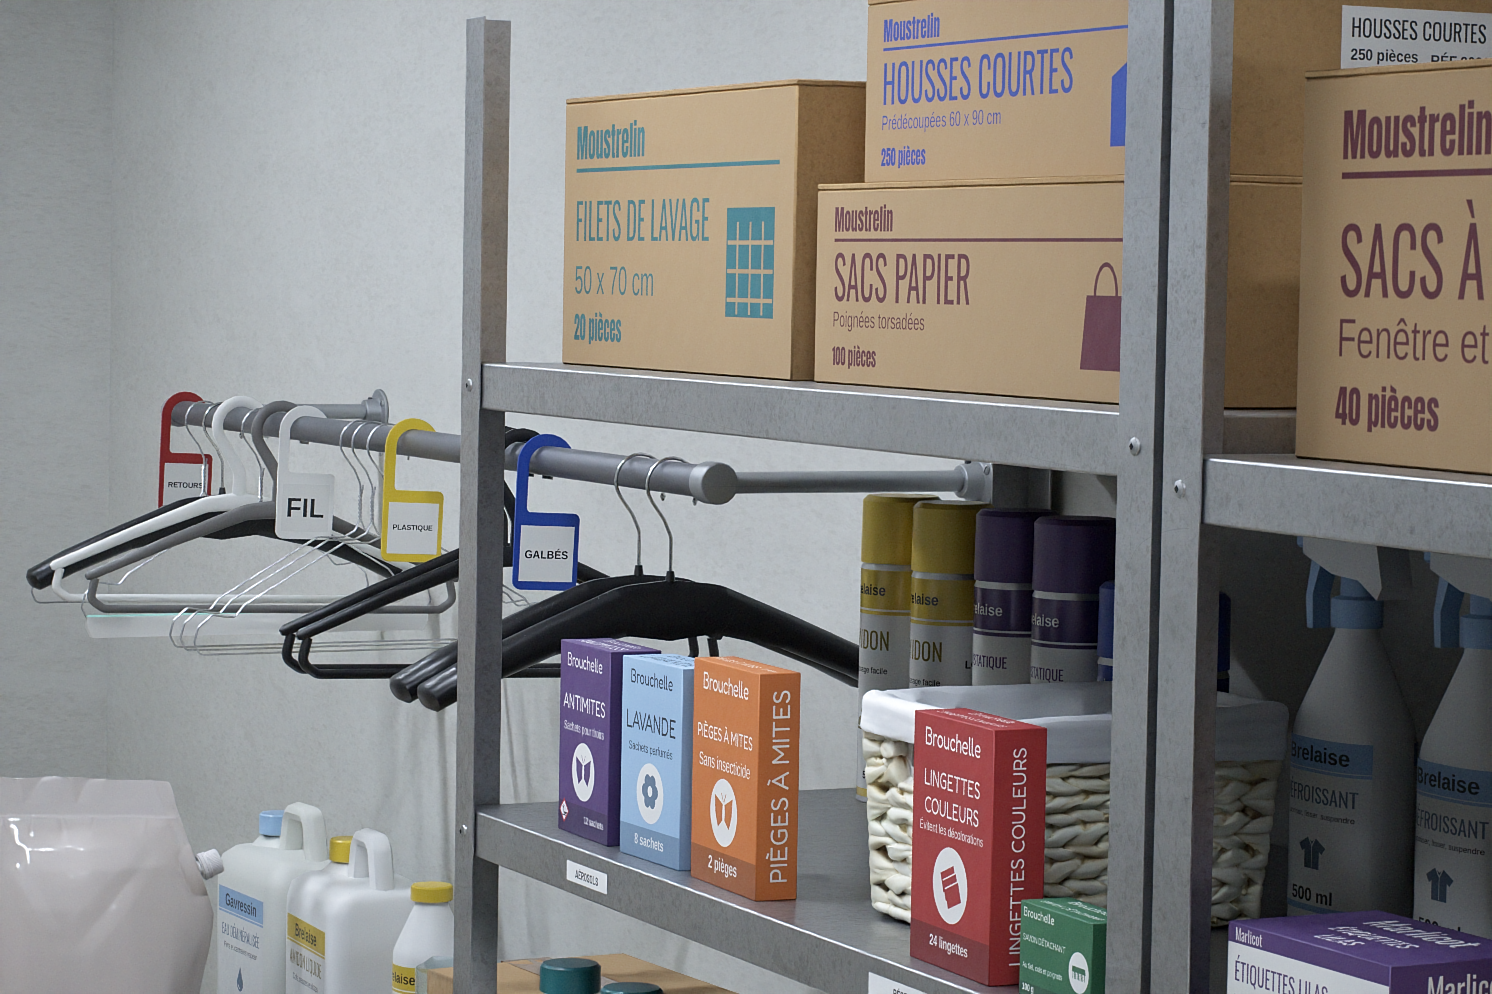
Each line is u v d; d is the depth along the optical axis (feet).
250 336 16.389
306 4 15.699
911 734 7.877
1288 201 7.020
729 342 8.637
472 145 9.512
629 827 8.879
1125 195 6.718
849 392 7.703
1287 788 9.271
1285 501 6.291
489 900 9.704
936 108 7.898
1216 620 6.673
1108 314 7.149
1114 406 7.054
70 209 18.174
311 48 15.648
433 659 10.436
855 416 7.677
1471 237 6.076
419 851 14.606
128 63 17.987
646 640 12.682
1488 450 6.040
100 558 13.874
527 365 9.326
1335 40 7.129
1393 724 7.885
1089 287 7.211
